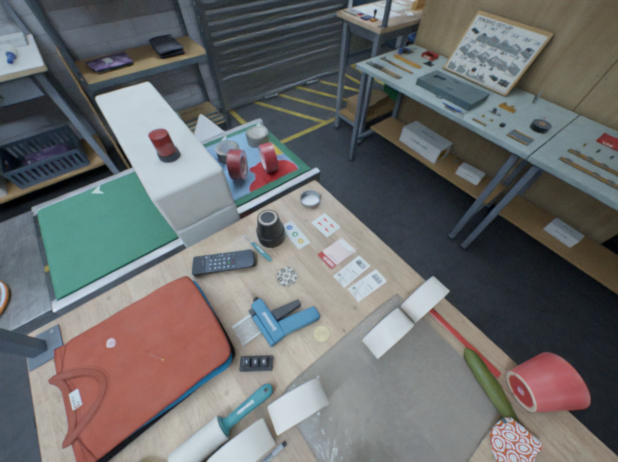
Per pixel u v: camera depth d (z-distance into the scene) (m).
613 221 1.546
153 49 2.017
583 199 1.609
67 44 1.824
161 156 0.712
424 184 2.220
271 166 1.030
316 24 2.804
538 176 1.680
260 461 0.495
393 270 0.737
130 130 0.811
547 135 1.305
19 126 1.943
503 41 1.481
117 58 1.845
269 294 0.689
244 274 0.721
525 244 1.885
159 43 1.931
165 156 0.712
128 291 0.685
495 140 1.294
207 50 1.978
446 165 1.992
